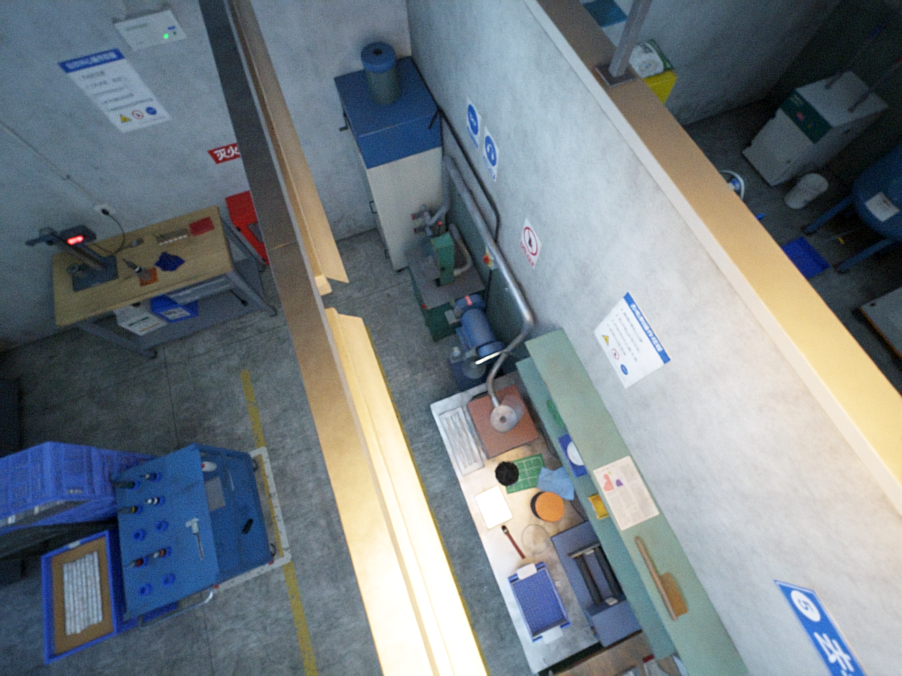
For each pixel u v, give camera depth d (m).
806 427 0.841
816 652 1.055
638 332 1.294
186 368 3.513
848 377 0.775
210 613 2.863
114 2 1.847
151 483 2.391
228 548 2.525
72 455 2.234
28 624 2.847
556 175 1.436
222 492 2.637
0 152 2.246
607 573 2.097
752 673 1.393
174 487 2.382
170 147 2.574
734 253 0.875
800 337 0.805
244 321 3.668
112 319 3.685
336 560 2.976
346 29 2.362
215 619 2.850
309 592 2.905
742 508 1.128
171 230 2.996
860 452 0.751
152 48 2.096
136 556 2.254
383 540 0.569
